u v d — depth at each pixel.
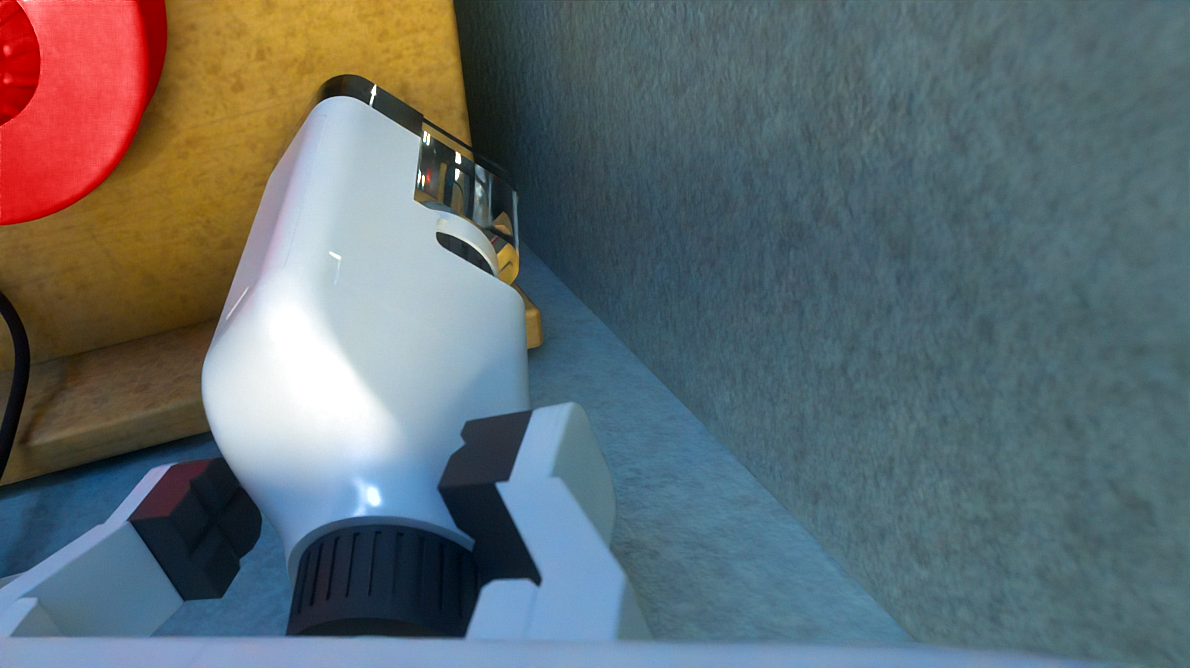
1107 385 0.144
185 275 0.386
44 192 0.280
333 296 0.129
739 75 0.217
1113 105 0.133
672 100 0.255
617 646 0.063
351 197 0.149
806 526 0.242
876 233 0.183
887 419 0.195
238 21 0.339
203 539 0.139
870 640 0.209
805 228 0.207
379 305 0.134
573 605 0.077
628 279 0.322
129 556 0.137
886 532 0.206
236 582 0.276
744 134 0.222
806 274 0.211
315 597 0.111
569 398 0.321
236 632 0.258
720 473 0.269
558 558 0.083
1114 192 0.135
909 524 0.197
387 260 0.143
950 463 0.179
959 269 0.163
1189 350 0.134
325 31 0.344
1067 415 0.151
